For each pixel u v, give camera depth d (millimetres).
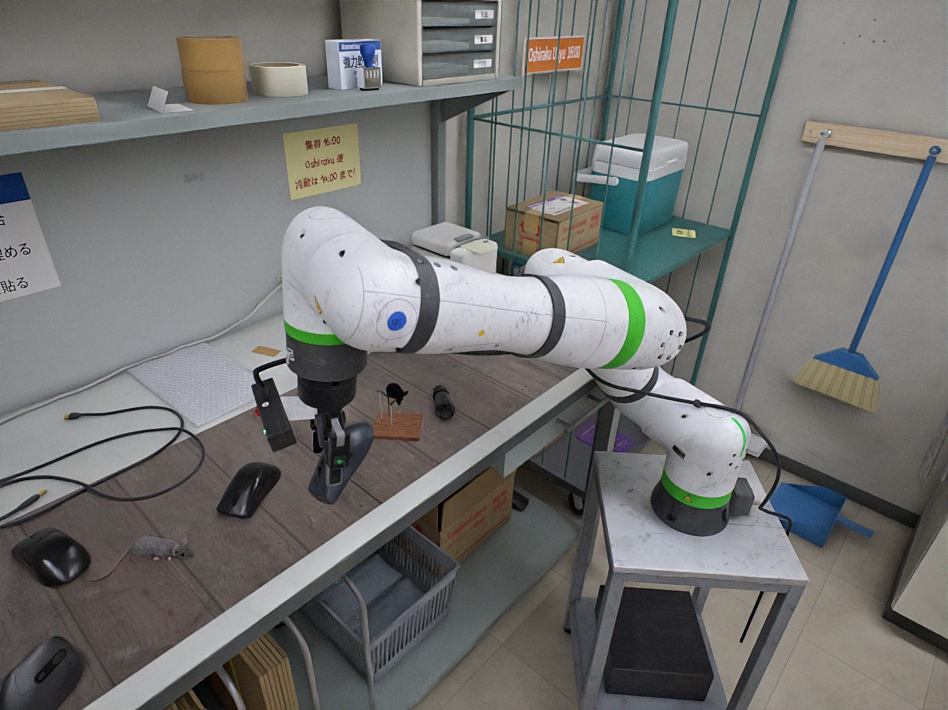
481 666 1617
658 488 1237
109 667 717
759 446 2275
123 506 938
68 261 1115
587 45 1998
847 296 1964
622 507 1243
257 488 939
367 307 549
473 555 1780
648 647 1408
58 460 1022
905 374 1933
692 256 1878
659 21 2046
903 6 1615
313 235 635
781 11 1802
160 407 1153
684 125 2116
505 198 2057
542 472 2058
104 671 713
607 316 735
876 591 1861
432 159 1699
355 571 1714
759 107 1936
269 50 1271
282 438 717
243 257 1378
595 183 2000
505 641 1681
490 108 1839
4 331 1079
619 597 1157
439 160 1690
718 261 2212
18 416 1126
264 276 1438
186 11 1129
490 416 1165
